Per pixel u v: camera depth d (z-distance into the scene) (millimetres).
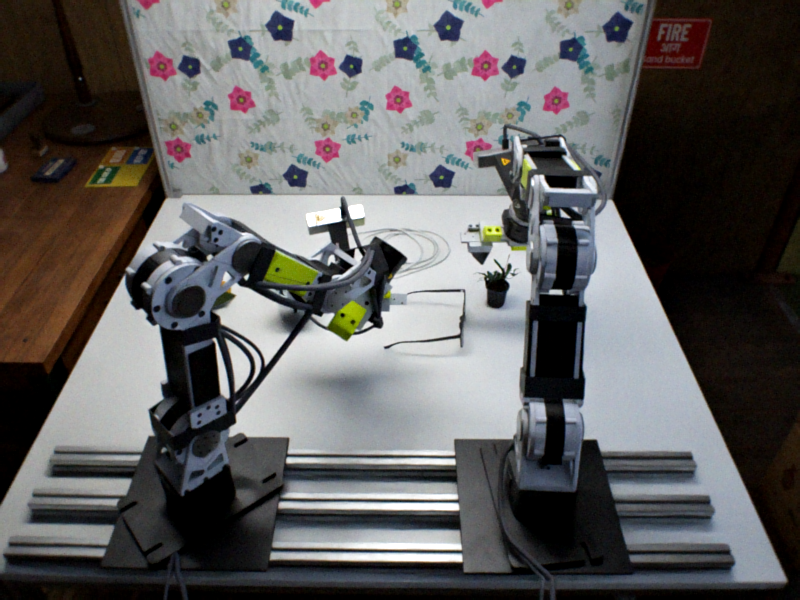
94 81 2311
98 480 1048
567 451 860
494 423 1138
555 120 1602
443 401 1178
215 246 822
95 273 1464
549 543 911
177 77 1547
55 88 2328
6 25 2193
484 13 1450
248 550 915
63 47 2238
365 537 971
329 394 1192
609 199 1716
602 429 1127
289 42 1495
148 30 1481
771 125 2373
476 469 1020
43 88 2328
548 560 892
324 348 1285
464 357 1264
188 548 917
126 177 1797
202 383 826
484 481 1003
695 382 1211
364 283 993
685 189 2541
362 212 1049
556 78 1538
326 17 1460
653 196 2563
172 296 731
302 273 862
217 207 1692
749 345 2445
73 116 2067
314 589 955
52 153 1918
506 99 1572
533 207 856
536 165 948
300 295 883
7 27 2197
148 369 1241
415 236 1586
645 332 1318
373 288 982
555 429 855
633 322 1341
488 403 1174
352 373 1232
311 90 1564
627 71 1525
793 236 2665
